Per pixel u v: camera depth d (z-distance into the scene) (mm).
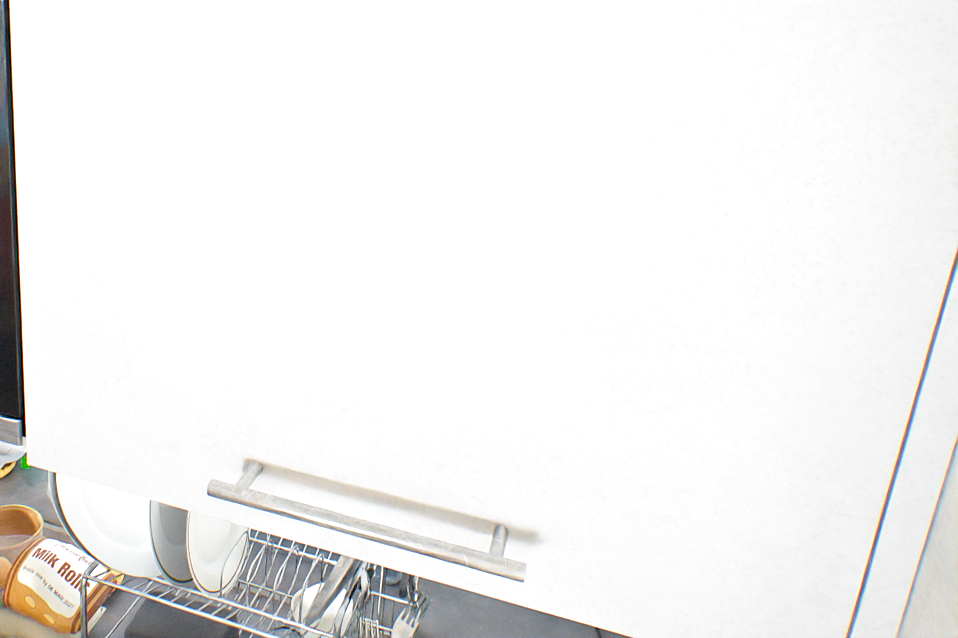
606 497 545
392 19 518
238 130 571
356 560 1047
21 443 711
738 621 536
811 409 490
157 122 591
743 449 509
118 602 1401
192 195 595
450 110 519
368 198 551
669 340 508
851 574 505
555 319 528
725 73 463
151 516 1075
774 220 473
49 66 610
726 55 461
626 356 519
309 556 1214
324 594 1161
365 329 575
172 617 1204
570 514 557
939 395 468
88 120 609
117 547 1151
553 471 553
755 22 453
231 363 618
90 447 684
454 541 591
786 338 485
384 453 593
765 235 476
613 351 521
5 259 667
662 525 537
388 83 528
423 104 524
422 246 547
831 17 440
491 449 565
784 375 491
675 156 482
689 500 527
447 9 505
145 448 665
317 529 628
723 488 518
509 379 548
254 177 575
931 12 425
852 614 511
